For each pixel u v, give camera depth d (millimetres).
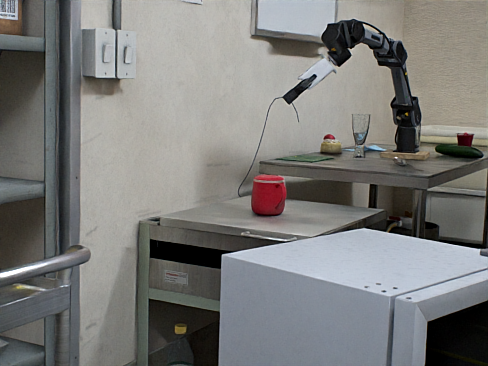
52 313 1281
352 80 3550
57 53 1977
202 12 2450
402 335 1355
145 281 2251
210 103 2535
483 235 3309
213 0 2499
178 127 2390
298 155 2849
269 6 2797
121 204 2183
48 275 2000
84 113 2019
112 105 2113
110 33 2009
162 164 2335
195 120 2468
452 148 3035
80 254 1239
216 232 2121
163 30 2282
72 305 2039
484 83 3919
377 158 2857
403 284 1447
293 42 3009
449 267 1591
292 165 2591
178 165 2408
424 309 1354
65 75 1969
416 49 4061
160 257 2342
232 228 2097
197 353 2582
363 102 3689
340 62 2479
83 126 2020
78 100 1992
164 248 2356
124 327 2242
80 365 2090
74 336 2056
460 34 3951
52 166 1979
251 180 2815
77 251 1243
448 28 3976
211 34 2505
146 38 2216
